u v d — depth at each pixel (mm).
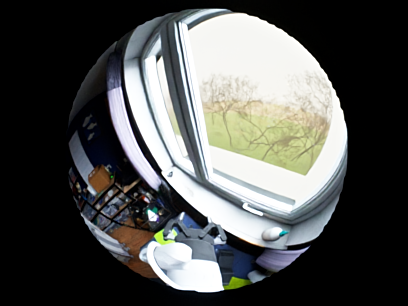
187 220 521
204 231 122
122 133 384
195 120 312
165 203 847
